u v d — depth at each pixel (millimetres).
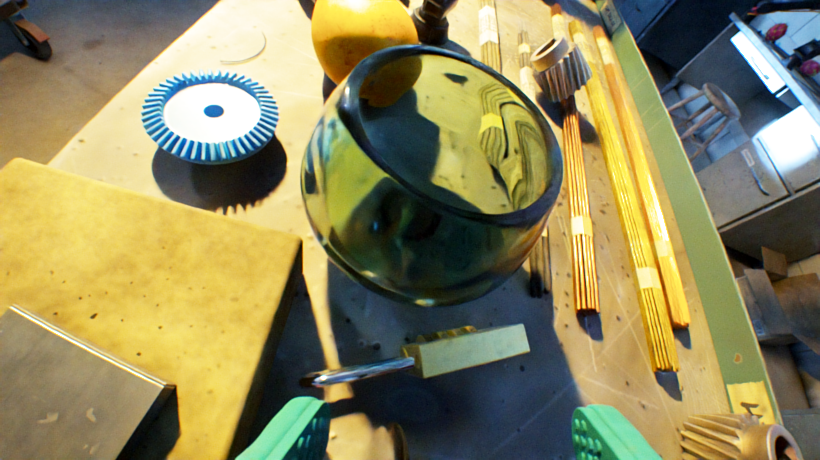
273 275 115
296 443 71
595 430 73
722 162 1617
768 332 1411
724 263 237
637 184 293
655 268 224
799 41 1896
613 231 251
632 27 2696
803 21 1892
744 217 1476
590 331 196
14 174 100
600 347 193
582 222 222
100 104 974
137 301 97
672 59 2688
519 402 160
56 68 978
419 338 148
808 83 1507
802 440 1014
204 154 149
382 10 179
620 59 439
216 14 224
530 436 153
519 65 330
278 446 68
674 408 188
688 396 197
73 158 144
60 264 94
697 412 193
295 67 223
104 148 152
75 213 102
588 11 513
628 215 250
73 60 1013
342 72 189
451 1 271
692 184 283
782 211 1344
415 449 135
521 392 163
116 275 98
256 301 109
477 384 158
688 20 2407
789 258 1628
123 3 1207
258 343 103
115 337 90
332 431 128
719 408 200
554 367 176
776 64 1435
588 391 175
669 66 2996
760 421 183
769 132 1418
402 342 156
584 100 344
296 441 71
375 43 177
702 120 1791
